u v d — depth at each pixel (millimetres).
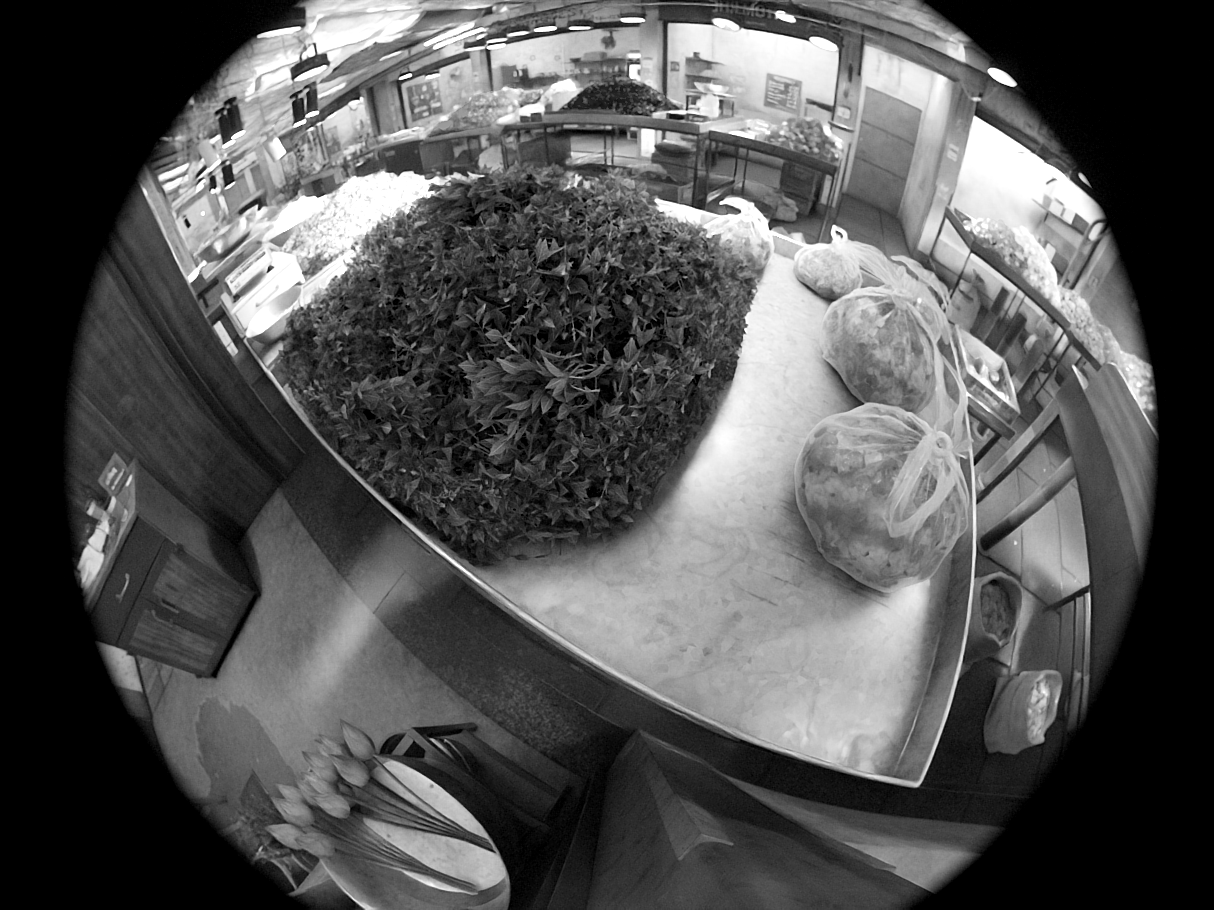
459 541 447
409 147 4139
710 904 92
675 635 400
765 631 397
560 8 2320
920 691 317
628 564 451
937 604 387
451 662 1165
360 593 1288
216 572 938
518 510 369
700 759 881
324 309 561
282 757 790
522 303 410
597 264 422
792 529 474
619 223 498
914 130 2620
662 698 308
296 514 1476
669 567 448
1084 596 710
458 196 393
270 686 981
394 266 413
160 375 713
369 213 1162
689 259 545
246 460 1319
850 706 328
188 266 1449
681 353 498
